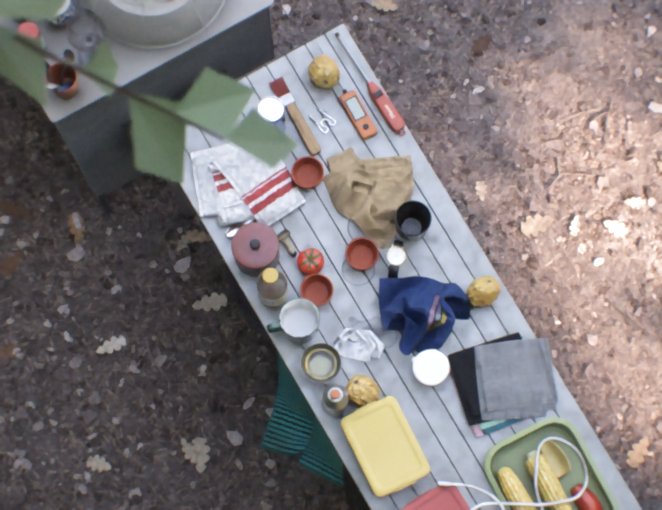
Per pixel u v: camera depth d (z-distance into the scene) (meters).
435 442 4.017
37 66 0.914
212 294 4.886
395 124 4.128
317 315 4.013
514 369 4.030
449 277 4.087
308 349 4.027
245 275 4.087
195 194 4.122
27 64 0.912
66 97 4.120
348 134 4.148
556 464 4.000
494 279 4.032
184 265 4.904
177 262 4.906
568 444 4.007
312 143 4.126
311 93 4.166
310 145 4.125
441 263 4.093
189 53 4.232
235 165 4.096
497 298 4.078
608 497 3.965
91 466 4.801
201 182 4.114
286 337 4.045
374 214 4.090
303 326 4.060
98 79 0.925
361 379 3.987
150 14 4.052
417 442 3.957
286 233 4.073
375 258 4.063
